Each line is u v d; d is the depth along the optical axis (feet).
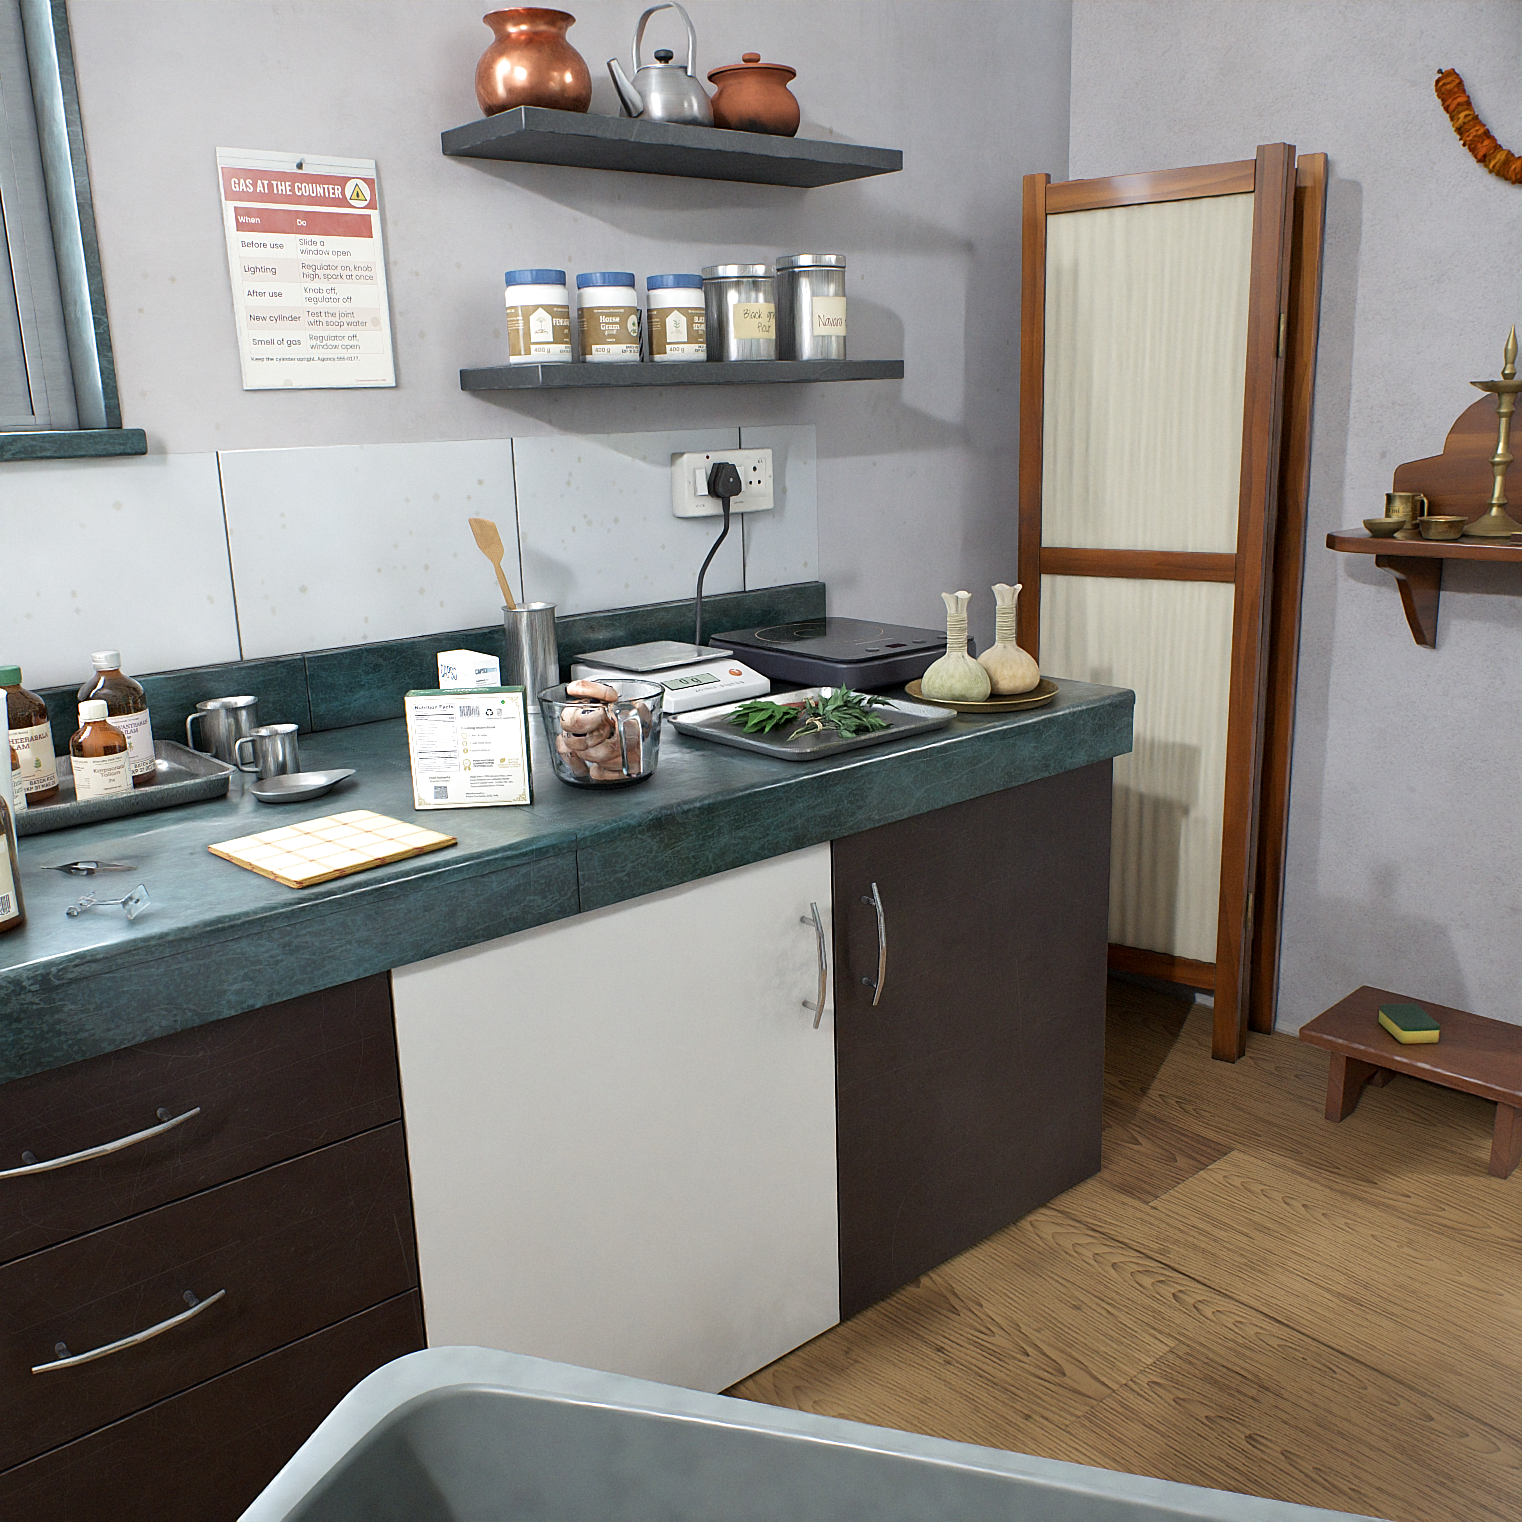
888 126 8.323
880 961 6.014
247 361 6.162
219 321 6.093
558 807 5.238
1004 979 6.776
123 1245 4.235
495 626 7.196
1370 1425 5.771
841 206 8.195
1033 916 6.840
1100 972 7.282
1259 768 8.518
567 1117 5.227
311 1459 1.700
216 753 6.008
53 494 5.781
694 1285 5.788
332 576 6.595
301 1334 4.668
